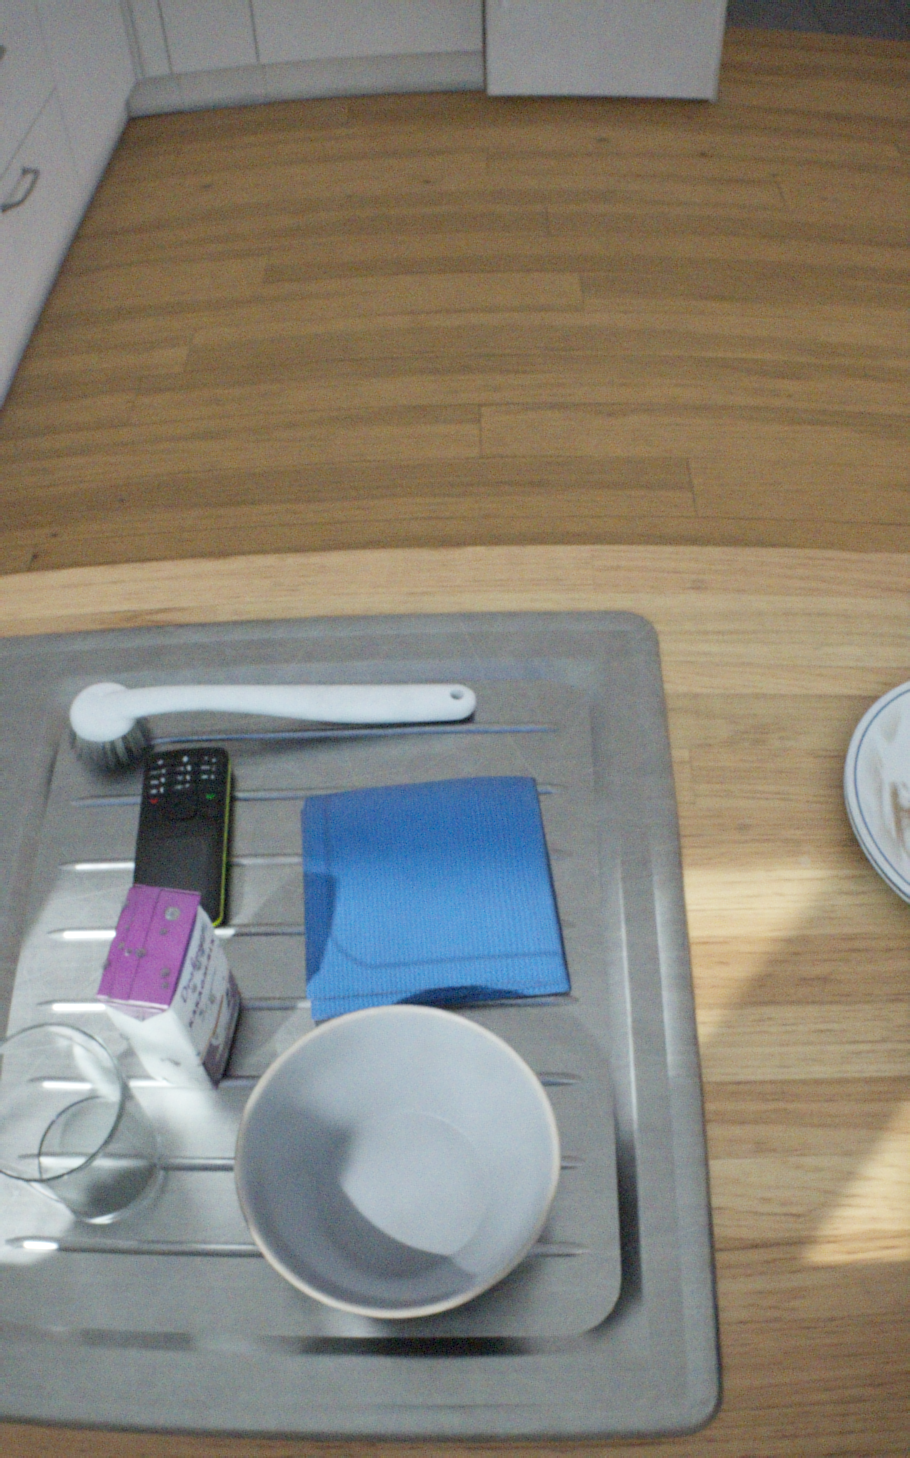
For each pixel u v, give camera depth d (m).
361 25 2.633
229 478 2.124
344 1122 0.623
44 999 0.672
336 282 2.413
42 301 2.429
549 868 0.691
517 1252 0.541
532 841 0.691
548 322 2.324
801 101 2.862
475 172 2.639
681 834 0.707
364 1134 0.625
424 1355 0.576
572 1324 0.588
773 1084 0.637
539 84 2.745
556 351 2.277
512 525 2.048
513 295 2.372
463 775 0.732
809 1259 0.595
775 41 3.075
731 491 2.084
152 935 0.564
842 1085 0.636
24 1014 0.668
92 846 0.716
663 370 2.246
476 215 2.535
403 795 0.702
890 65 3.018
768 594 0.790
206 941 0.588
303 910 0.694
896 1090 0.634
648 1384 0.568
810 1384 0.567
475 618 0.778
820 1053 0.645
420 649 0.769
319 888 0.683
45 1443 0.558
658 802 0.712
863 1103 0.631
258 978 0.675
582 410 2.189
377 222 2.531
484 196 2.579
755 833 0.706
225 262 2.473
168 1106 0.642
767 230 2.507
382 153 2.701
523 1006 0.664
